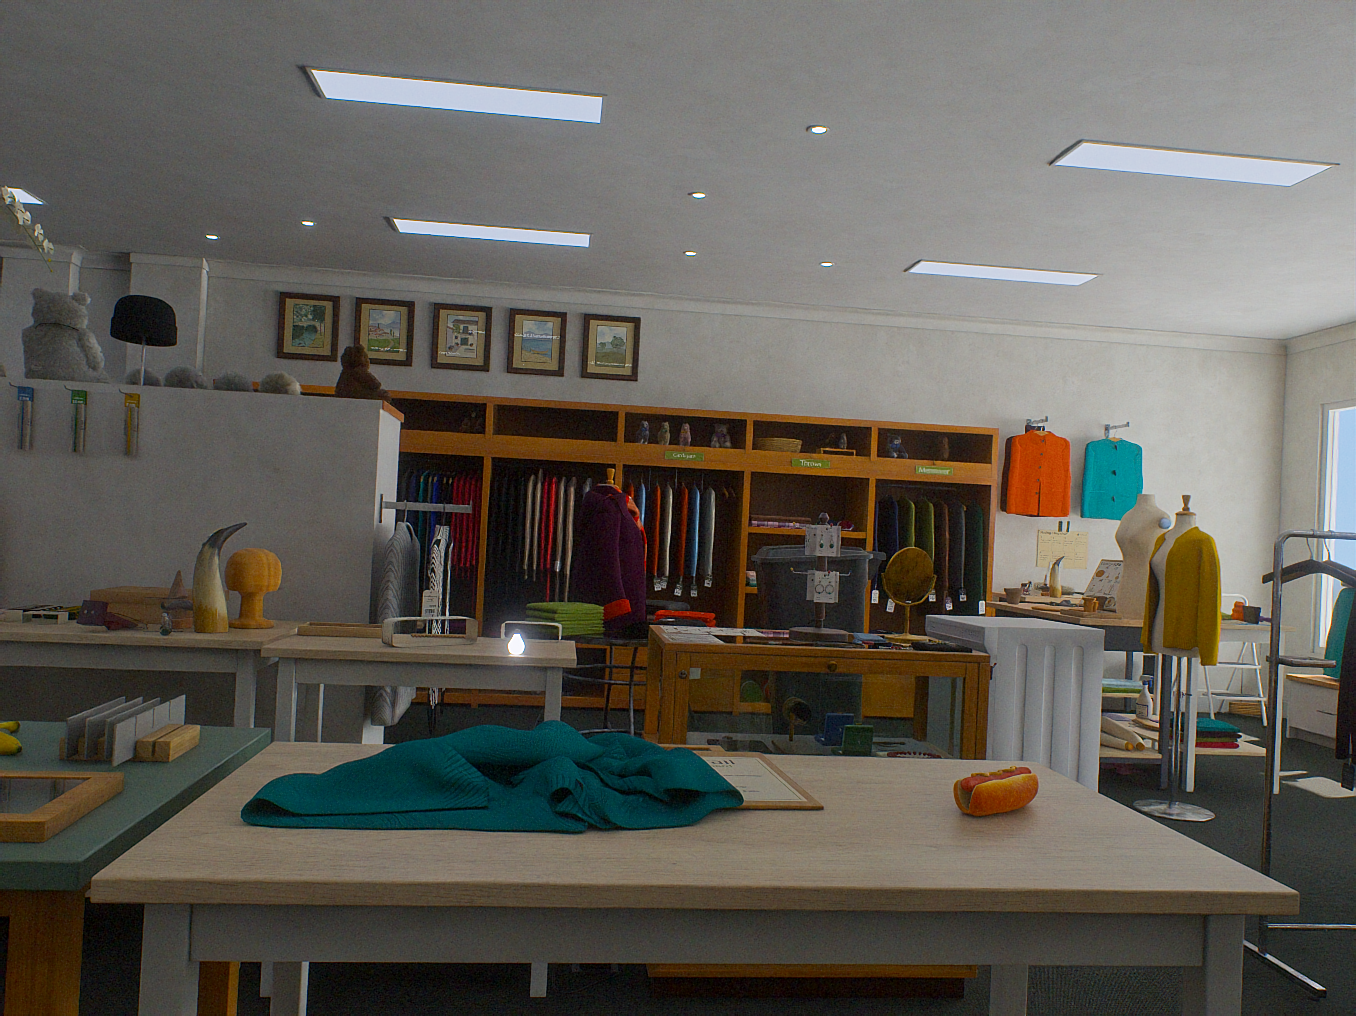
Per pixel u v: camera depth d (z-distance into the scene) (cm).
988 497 730.5
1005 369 813.6
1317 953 326.7
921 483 781.7
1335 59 365.5
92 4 370.4
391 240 665.3
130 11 374.3
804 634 305.4
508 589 695.2
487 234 638.5
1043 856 114.8
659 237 628.4
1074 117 425.2
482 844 109.1
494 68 406.3
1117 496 809.5
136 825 117.7
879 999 278.3
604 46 383.2
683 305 784.8
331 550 334.4
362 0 357.9
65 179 572.9
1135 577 552.2
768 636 319.7
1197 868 113.2
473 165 517.9
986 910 103.1
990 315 794.7
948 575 752.7
